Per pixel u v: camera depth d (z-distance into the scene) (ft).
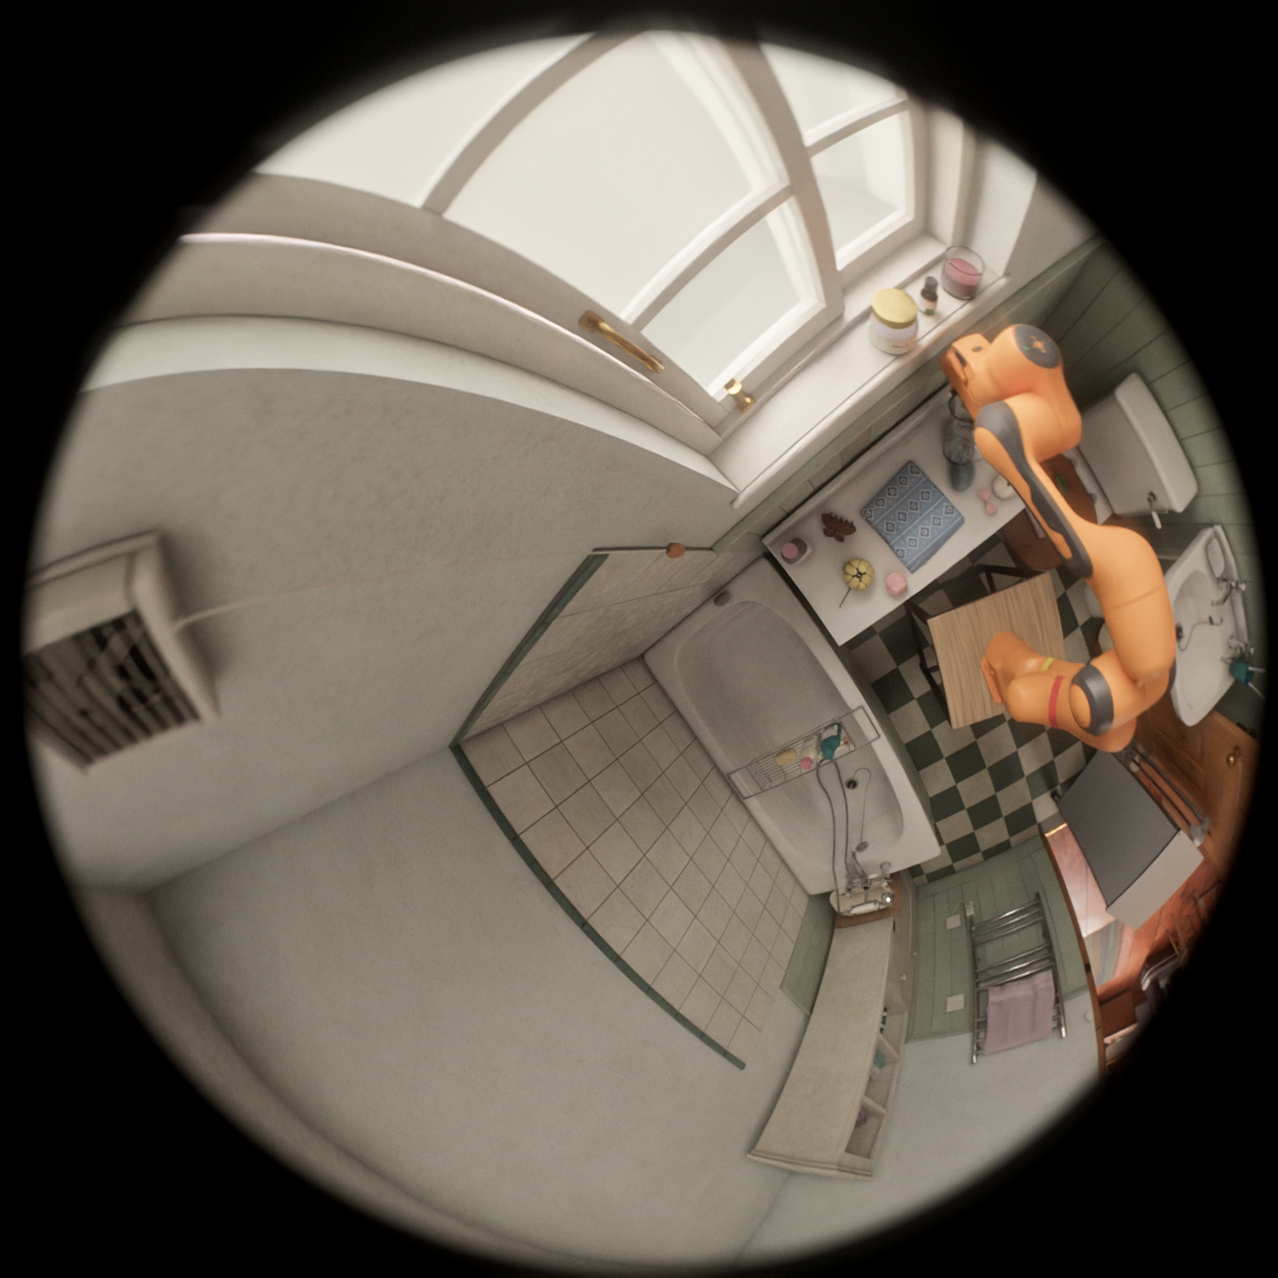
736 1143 1.448
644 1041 2.111
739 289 0.903
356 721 1.280
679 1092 1.819
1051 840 3.465
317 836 1.664
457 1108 0.952
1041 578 2.010
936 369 1.314
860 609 2.892
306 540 0.502
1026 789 3.817
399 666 1.199
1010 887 3.380
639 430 1.148
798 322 1.176
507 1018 1.713
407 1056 1.080
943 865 4.923
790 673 5.476
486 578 1.132
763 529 2.823
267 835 1.384
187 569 0.290
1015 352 0.567
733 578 4.245
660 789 4.127
